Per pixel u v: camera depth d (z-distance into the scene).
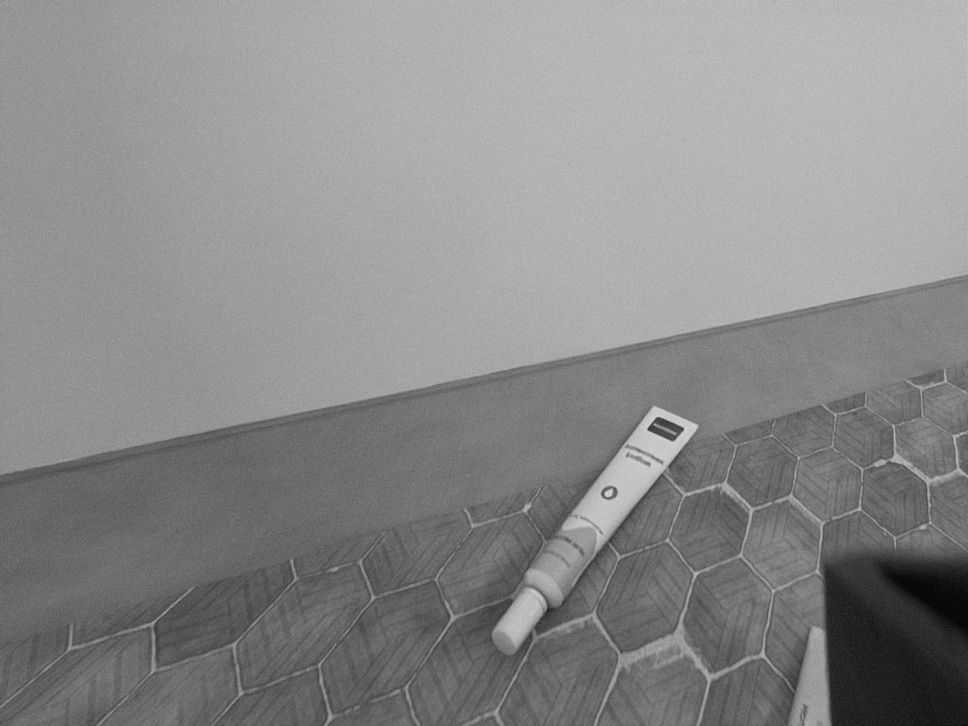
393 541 0.332
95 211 0.341
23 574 0.302
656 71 0.464
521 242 0.451
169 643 0.277
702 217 0.514
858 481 0.397
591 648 0.290
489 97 0.416
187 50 0.340
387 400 0.431
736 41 0.487
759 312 0.567
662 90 0.470
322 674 0.271
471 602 0.305
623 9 0.441
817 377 0.495
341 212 0.394
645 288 0.507
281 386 0.405
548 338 0.480
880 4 0.539
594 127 0.453
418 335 0.435
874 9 0.538
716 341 0.529
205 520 0.336
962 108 0.616
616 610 0.307
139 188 0.346
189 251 0.364
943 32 0.579
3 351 0.339
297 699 0.262
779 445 0.420
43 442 0.357
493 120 0.421
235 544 0.325
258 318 0.389
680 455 0.405
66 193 0.333
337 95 0.377
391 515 0.348
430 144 0.407
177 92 0.343
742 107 0.504
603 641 0.293
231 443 0.386
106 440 0.370
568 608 0.306
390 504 0.355
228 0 0.343
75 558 0.311
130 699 0.257
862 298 0.618
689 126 0.487
